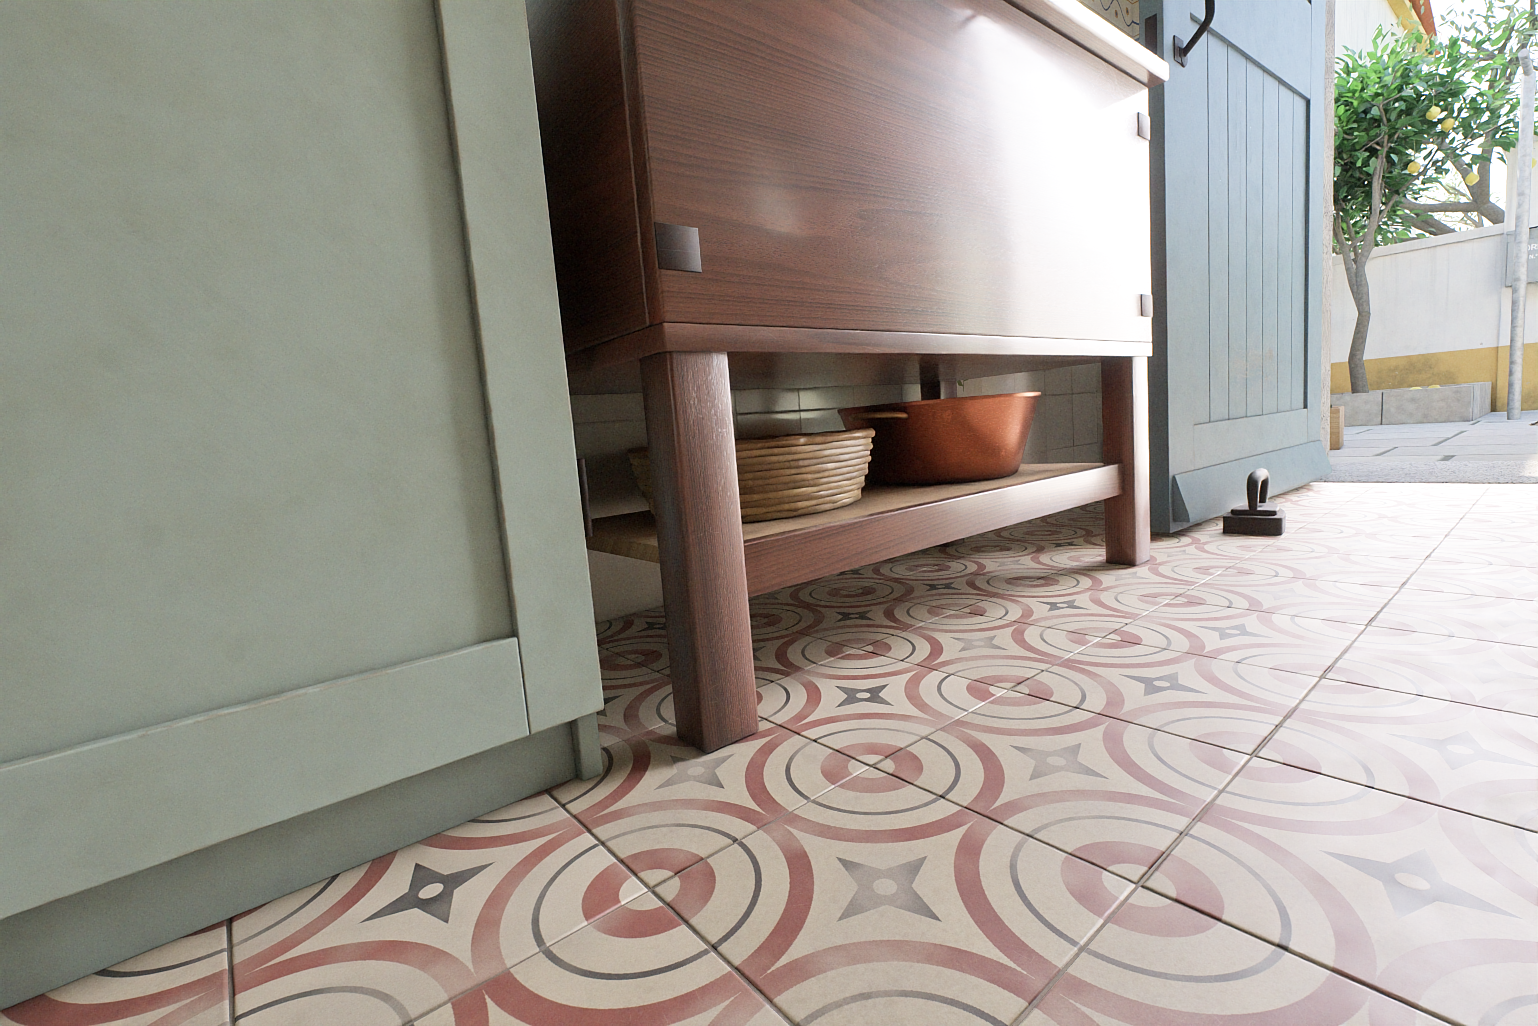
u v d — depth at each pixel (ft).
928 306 2.406
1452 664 2.089
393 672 1.438
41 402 1.116
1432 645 2.248
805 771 1.761
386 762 1.435
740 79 1.854
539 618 1.634
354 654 1.414
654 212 1.704
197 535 1.247
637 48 1.659
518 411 1.584
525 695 1.622
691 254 1.770
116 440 1.174
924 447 3.237
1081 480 3.309
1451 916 1.120
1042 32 2.815
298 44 1.316
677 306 1.754
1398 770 1.549
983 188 2.591
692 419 1.816
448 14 1.458
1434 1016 0.952
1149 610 2.863
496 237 1.538
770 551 2.070
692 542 1.830
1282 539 3.994
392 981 1.165
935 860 1.366
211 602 1.263
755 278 1.912
